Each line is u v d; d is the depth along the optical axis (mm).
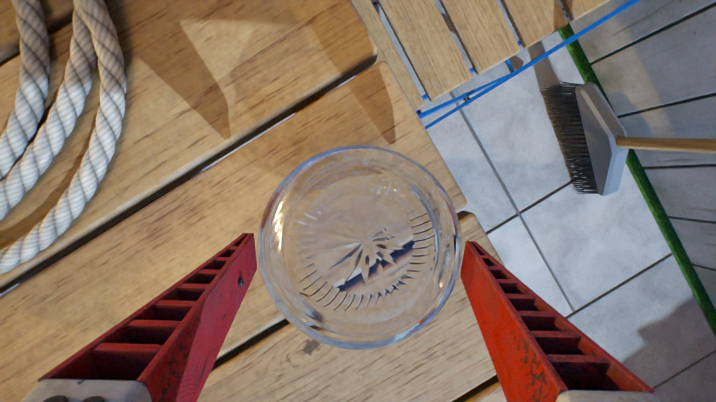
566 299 983
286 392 196
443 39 449
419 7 444
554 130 930
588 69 925
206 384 193
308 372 196
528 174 938
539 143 932
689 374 1018
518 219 949
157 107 178
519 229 952
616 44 779
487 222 946
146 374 69
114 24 174
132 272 185
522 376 87
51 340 187
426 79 453
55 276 184
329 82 183
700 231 855
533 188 943
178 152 181
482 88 647
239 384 194
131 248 184
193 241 185
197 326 89
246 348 196
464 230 192
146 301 187
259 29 177
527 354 85
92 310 186
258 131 191
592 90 783
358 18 179
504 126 923
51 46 173
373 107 183
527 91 917
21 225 181
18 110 166
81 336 187
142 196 183
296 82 180
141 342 85
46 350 187
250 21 176
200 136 181
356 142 185
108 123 169
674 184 847
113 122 170
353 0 439
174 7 174
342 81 194
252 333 192
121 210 184
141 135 179
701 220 843
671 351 1008
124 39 174
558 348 88
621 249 971
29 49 164
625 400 69
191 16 175
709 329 1007
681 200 855
